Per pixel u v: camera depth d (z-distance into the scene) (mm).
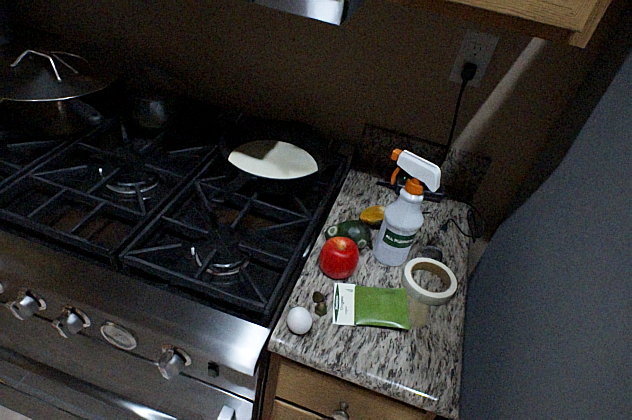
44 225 802
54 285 765
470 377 976
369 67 1043
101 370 969
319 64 1077
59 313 861
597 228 634
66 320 804
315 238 938
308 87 1123
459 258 945
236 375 787
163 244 883
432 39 963
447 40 954
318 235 969
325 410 830
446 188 1139
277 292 763
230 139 1045
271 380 869
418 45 979
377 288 823
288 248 924
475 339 1029
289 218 996
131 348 826
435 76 1008
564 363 603
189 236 910
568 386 574
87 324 838
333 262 812
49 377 897
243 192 1043
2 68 969
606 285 564
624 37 757
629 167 602
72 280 769
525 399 682
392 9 951
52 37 1254
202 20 1103
